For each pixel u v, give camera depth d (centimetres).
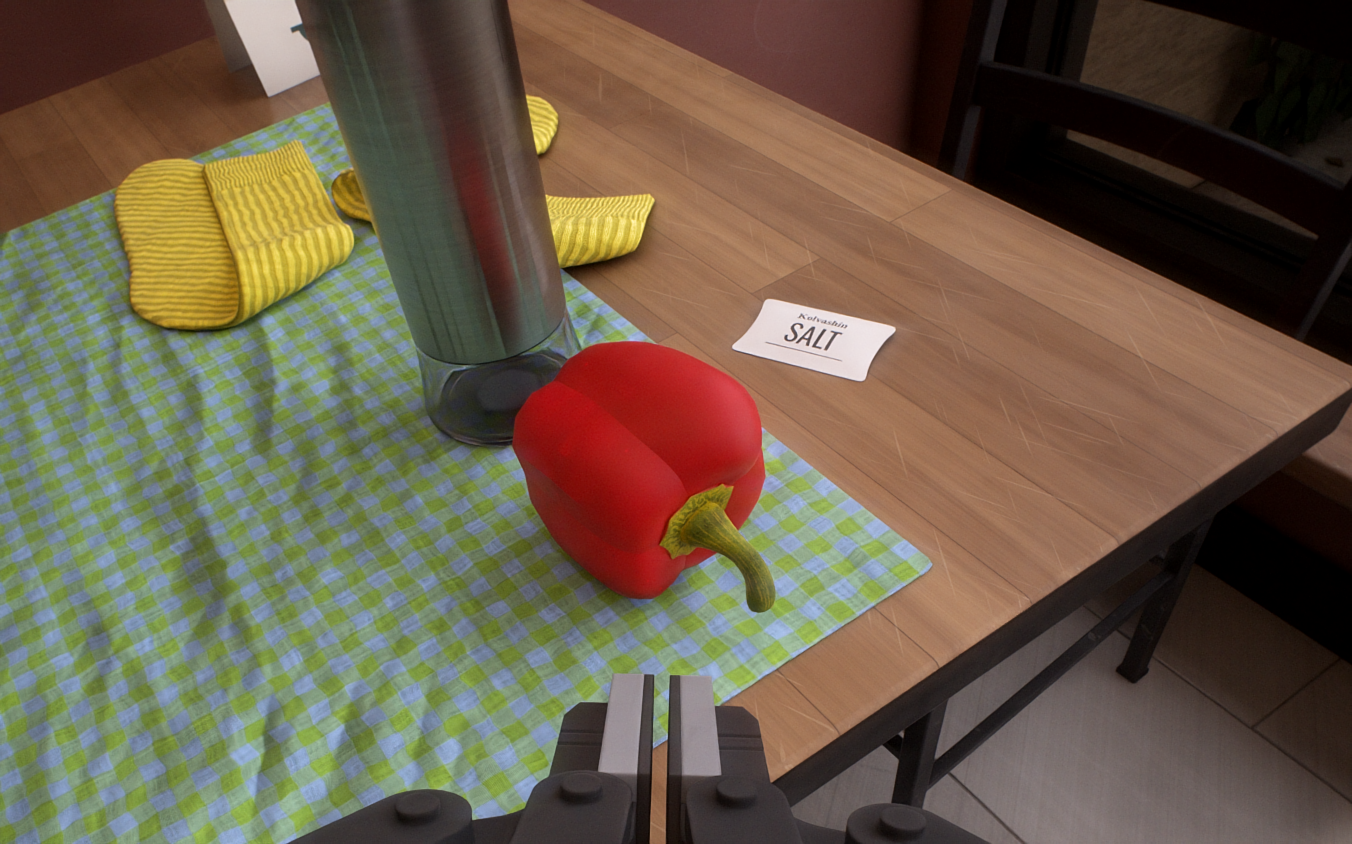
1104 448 35.9
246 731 32.9
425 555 36.8
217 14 64.3
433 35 28.2
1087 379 38.2
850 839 10.6
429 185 31.4
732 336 42.7
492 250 33.6
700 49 104.0
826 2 109.0
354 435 41.6
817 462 37.3
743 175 50.7
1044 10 108.7
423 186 31.5
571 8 66.8
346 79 29.3
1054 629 121.7
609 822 10.8
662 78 58.7
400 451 40.6
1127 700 114.5
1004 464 36.0
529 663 33.1
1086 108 83.0
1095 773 109.4
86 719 34.1
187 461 42.0
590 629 33.6
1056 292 41.7
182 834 30.7
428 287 34.6
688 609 33.6
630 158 53.3
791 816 11.0
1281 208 73.8
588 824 10.7
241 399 44.2
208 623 36.1
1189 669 115.9
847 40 113.8
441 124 30.0
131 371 46.6
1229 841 102.9
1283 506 111.5
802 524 35.3
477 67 29.4
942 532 34.4
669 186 51.0
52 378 47.1
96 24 74.5
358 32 27.9
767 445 38.1
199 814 31.1
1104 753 110.8
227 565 37.8
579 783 11.3
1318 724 109.6
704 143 53.3
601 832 10.6
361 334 46.1
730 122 54.3
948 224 45.7
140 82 68.5
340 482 39.9
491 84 30.1
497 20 29.4
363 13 27.5
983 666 33.3
